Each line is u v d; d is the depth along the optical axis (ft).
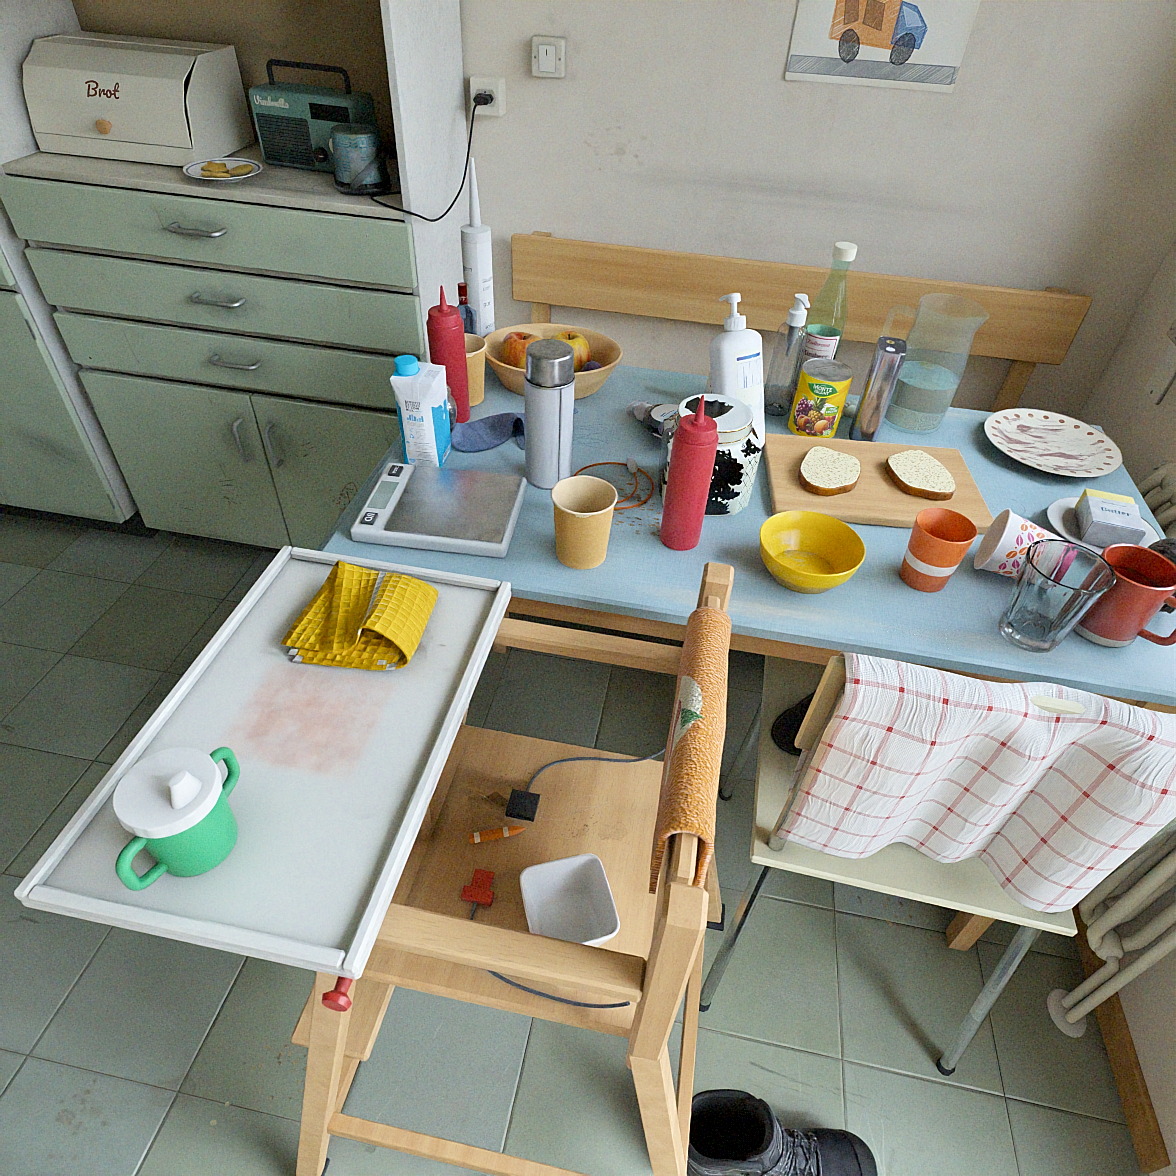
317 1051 2.574
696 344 5.852
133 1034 4.005
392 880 2.071
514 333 4.171
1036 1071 4.065
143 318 5.298
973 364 5.563
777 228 5.211
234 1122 3.746
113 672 5.765
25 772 5.110
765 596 3.071
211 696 2.532
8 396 5.816
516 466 3.676
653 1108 2.424
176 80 4.627
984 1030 4.199
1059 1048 4.152
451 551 3.167
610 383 4.330
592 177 5.219
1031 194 4.812
